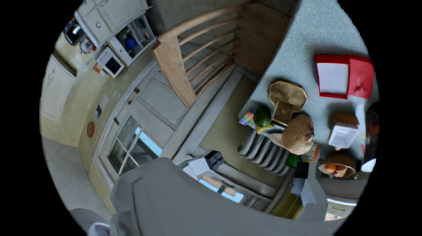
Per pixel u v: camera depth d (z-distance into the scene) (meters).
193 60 1.142
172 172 0.080
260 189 0.688
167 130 0.896
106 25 0.413
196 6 0.658
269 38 0.345
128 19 0.598
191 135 0.848
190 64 1.116
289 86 0.205
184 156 0.802
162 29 1.175
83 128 0.945
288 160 0.472
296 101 0.224
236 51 0.536
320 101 0.165
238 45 0.489
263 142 0.704
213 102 0.927
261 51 0.438
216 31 0.887
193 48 1.199
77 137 0.816
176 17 0.878
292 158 0.454
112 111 0.987
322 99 0.156
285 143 0.267
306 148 0.211
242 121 0.546
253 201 0.685
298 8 0.056
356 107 0.063
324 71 0.099
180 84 0.385
